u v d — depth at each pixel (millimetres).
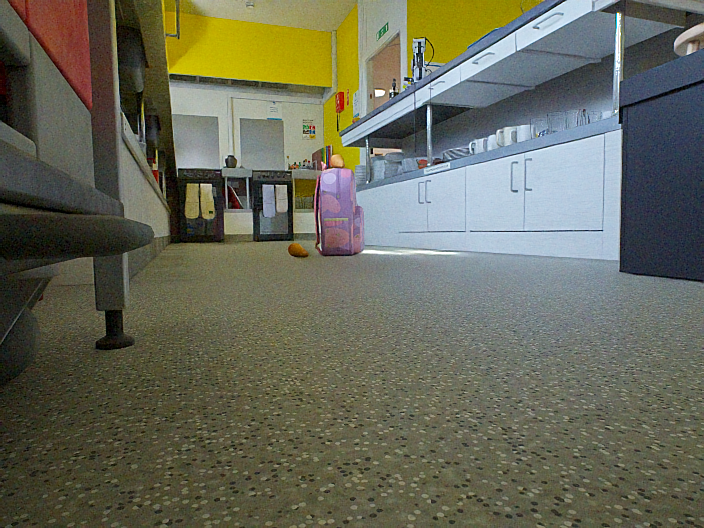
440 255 2151
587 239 1779
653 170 1088
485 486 219
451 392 346
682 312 646
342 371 402
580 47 2026
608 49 2055
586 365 407
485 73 2345
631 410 306
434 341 504
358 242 2244
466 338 515
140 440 274
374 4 4949
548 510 200
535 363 416
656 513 196
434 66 4399
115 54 489
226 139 6409
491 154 2296
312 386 364
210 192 5737
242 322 629
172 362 439
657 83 1058
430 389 353
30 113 258
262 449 260
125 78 1914
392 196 3397
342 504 207
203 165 6325
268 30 5941
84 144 394
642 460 241
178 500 212
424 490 216
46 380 391
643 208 1119
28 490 222
